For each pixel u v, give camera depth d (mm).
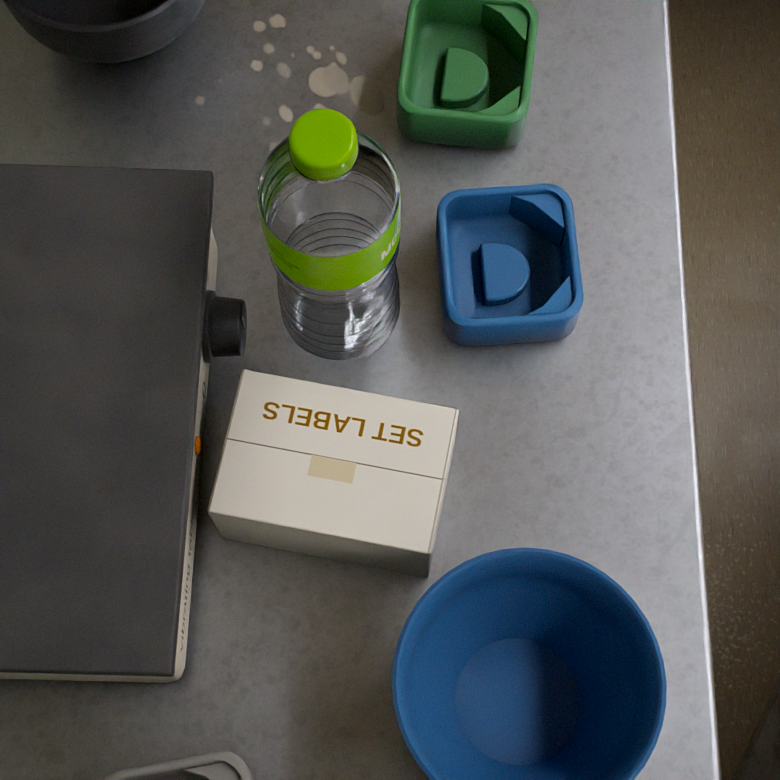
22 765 744
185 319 719
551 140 850
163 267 727
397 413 736
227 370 808
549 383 804
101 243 731
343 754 744
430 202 838
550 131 852
